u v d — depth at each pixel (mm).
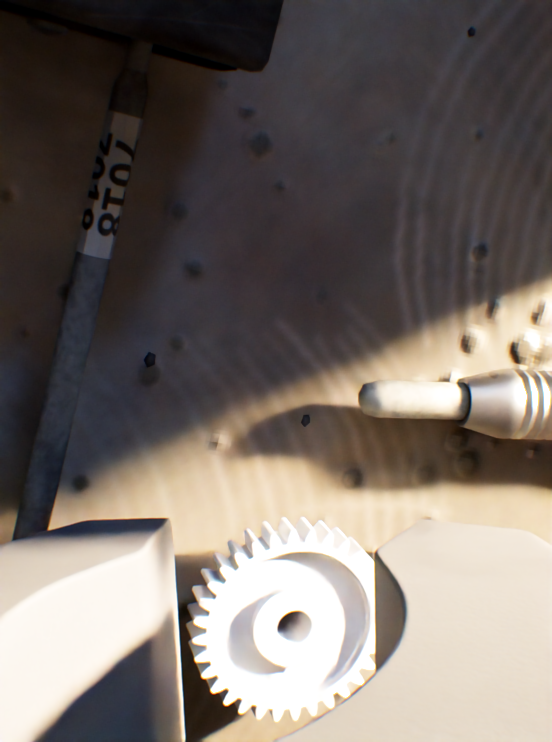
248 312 183
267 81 176
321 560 185
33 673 109
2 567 120
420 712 83
